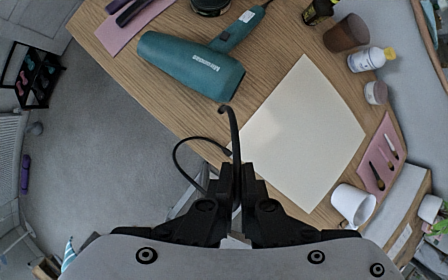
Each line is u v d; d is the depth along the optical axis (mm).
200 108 314
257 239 69
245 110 322
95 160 1033
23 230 967
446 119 166
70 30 258
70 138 991
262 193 87
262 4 297
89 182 1046
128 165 1061
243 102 320
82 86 958
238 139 111
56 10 542
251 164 106
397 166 384
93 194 1059
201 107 314
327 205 367
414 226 319
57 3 505
